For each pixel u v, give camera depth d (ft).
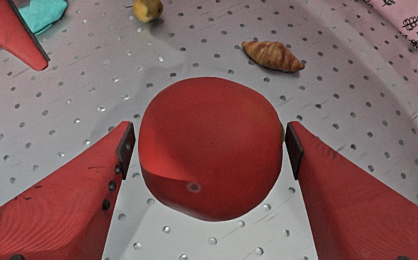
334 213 0.259
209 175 0.345
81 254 0.237
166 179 0.359
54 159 1.664
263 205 1.580
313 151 0.342
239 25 2.230
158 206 1.561
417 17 2.072
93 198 0.281
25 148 1.689
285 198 1.600
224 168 0.344
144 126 0.377
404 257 0.200
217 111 0.344
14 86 1.911
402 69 2.104
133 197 1.579
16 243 0.217
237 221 1.535
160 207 1.559
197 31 2.183
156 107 0.371
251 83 1.965
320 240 0.279
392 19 2.316
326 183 0.292
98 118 1.804
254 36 2.178
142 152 0.384
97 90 1.905
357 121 1.853
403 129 1.837
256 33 2.194
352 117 1.866
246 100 0.365
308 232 1.512
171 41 2.127
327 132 1.806
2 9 0.218
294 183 1.643
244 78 1.983
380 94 1.999
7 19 0.224
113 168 0.336
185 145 0.338
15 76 1.954
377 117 1.874
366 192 0.275
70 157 1.674
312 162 0.326
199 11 2.295
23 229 0.232
